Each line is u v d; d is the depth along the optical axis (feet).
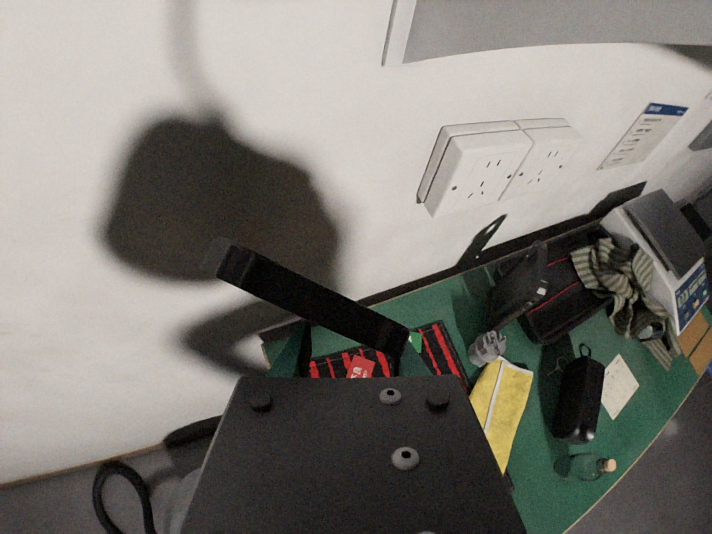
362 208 1.021
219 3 0.388
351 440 0.234
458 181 0.892
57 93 0.366
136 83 0.430
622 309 1.798
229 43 0.451
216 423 3.087
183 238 0.792
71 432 1.684
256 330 1.478
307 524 0.167
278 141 0.676
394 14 0.500
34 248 0.565
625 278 1.730
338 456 0.219
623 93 0.995
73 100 0.391
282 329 1.596
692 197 5.226
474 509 0.174
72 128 0.427
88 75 0.375
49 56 0.317
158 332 1.123
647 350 1.675
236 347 1.555
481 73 0.714
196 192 0.691
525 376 1.478
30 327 0.750
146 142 0.530
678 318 1.631
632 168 1.788
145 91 0.450
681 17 0.172
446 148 0.854
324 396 0.281
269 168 0.731
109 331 0.971
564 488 1.243
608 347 1.652
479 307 1.677
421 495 0.187
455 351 1.528
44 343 0.843
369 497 0.187
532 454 1.321
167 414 2.127
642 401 1.499
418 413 0.261
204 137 0.585
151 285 0.884
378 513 0.176
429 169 0.952
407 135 0.819
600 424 1.415
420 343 1.524
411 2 0.487
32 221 0.513
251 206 0.810
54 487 2.626
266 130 0.638
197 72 0.469
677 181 2.929
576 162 1.358
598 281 1.852
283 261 1.090
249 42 0.465
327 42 0.521
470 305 1.676
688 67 0.974
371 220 1.101
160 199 0.657
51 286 0.680
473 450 0.220
